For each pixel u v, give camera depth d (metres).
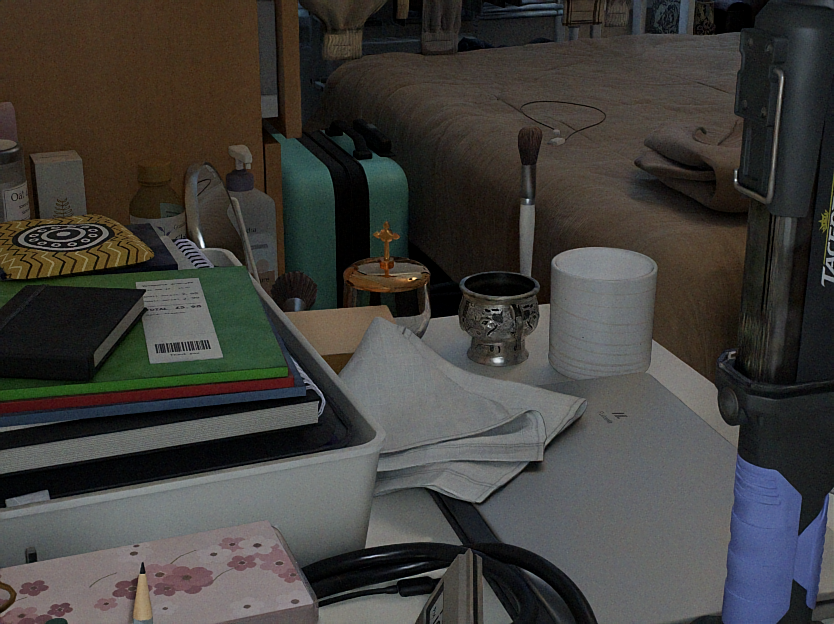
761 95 0.543
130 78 1.383
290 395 0.742
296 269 2.416
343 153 2.507
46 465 0.698
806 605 0.632
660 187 2.030
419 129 2.504
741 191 0.567
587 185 1.992
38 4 1.329
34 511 0.681
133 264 0.893
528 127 1.072
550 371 1.057
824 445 0.602
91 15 1.350
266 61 1.452
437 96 2.582
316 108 3.030
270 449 0.746
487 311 1.047
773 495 0.606
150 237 0.968
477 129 2.317
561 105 2.534
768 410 0.580
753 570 0.621
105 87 1.378
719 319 1.752
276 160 1.466
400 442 0.892
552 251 1.961
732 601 0.634
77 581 0.547
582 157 2.175
